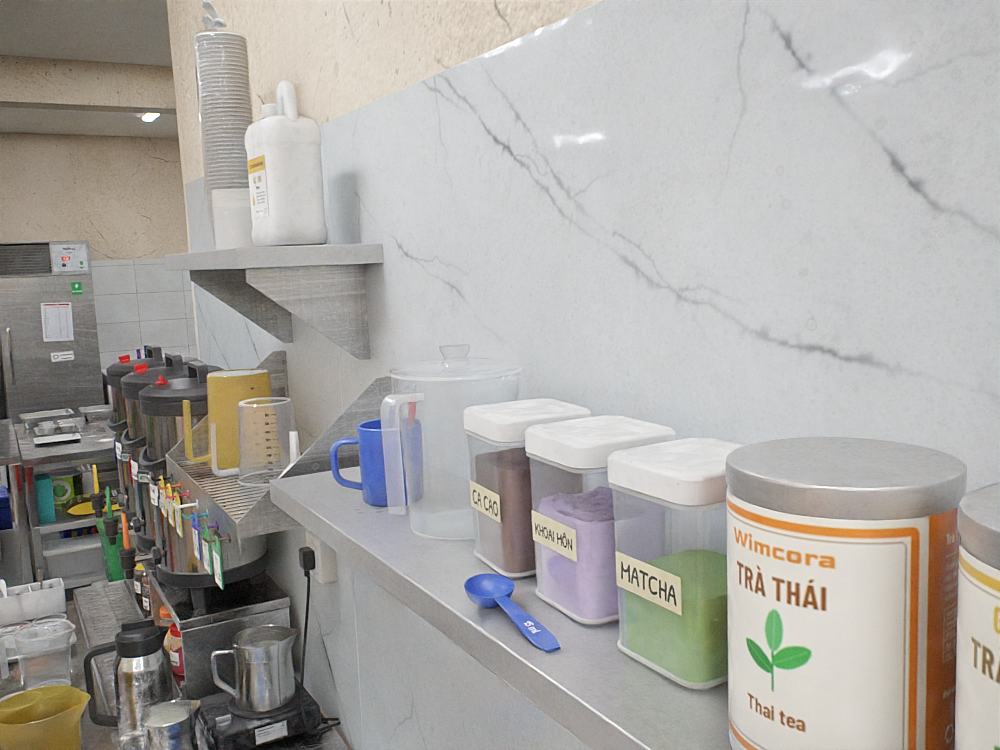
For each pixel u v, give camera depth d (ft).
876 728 1.560
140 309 26.783
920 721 1.570
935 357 1.968
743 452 1.789
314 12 5.127
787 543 1.578
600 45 2.875
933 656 1.566
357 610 5.473
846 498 1.516
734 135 2.414
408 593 2.802
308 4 5.199
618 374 2.963
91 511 15.402
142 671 5.709
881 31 2.005
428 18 3.917
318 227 4.662
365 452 3.590
